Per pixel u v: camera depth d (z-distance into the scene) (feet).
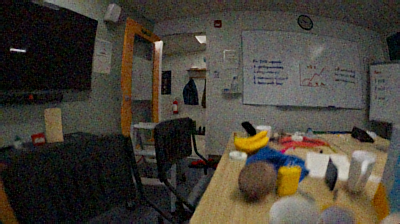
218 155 8.078
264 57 6.942
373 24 3.702
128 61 6.167
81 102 4.678
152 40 7.795
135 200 4.333
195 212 0.990
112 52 5.935
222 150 8.005
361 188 0.746
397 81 2.736
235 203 1.084
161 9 7.116
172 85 16.072
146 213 3.763
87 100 4.942
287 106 6.551
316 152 2.021
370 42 4.510
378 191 0.517
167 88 16.255
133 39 6.292
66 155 1.082
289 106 6.519
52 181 0.874
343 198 0.796
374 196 0.551
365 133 1.981
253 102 7.304
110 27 5.545
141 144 5.096
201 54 14.868
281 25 6.502
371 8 2.757
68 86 3.893
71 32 3.622
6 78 1.753
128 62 6.174
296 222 0.597
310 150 2.153
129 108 6.463
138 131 4.866
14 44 1.780
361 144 1.962
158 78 8.747
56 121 3.144
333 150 1.944
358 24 4.615
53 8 2.662
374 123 4.916
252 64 7.164
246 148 2.103
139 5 6.469
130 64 6.317
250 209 0.987
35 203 0.620
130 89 6.464
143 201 4.339
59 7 2.860
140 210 3.862
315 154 1.936
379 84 3.974
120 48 6.373
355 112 5.464
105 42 5.449
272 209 0.605
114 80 6.258
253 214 0.924
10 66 1.819
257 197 1.032
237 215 0.934
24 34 2.009
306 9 5.541
